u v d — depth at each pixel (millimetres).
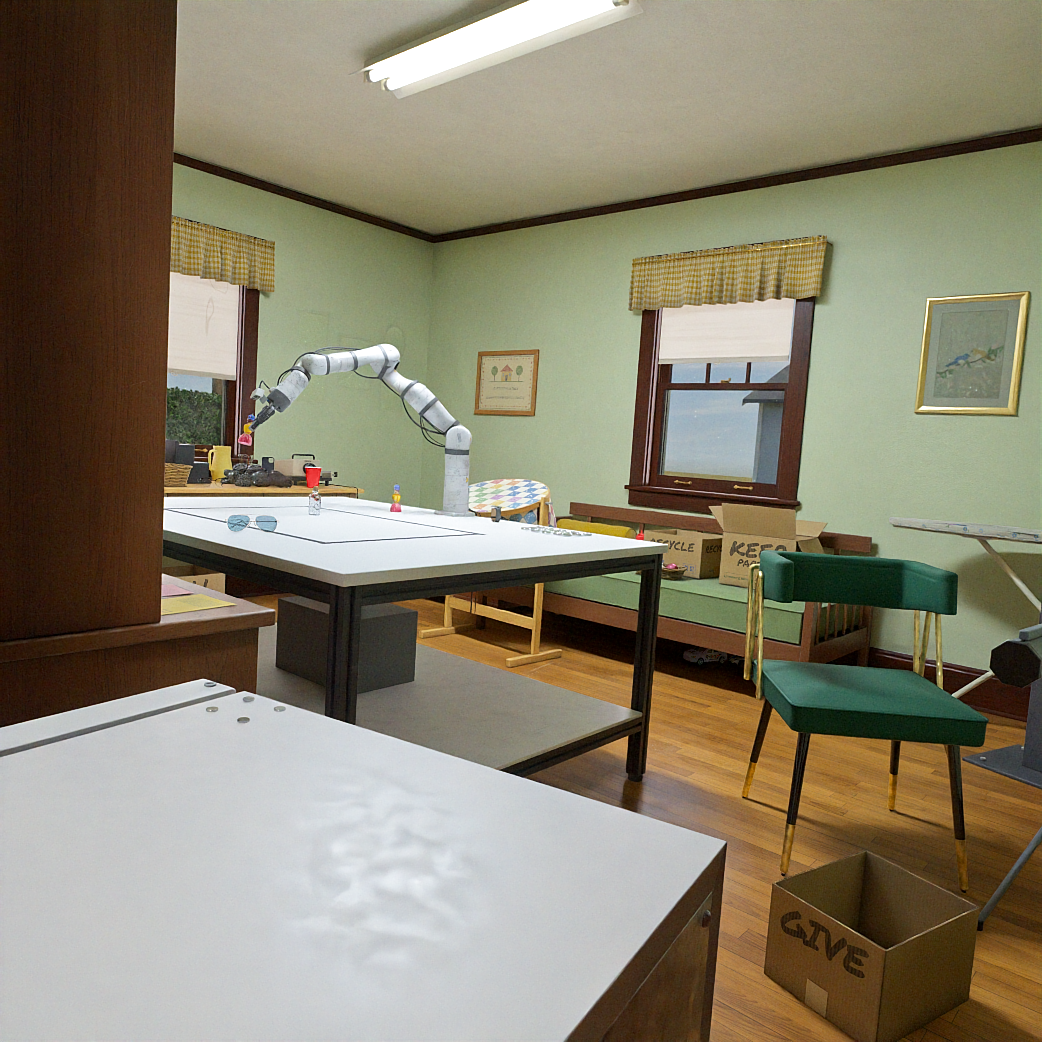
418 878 394
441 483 6080
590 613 4185
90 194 977
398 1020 297
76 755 512
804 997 1622
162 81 1026
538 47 2970
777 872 2137
